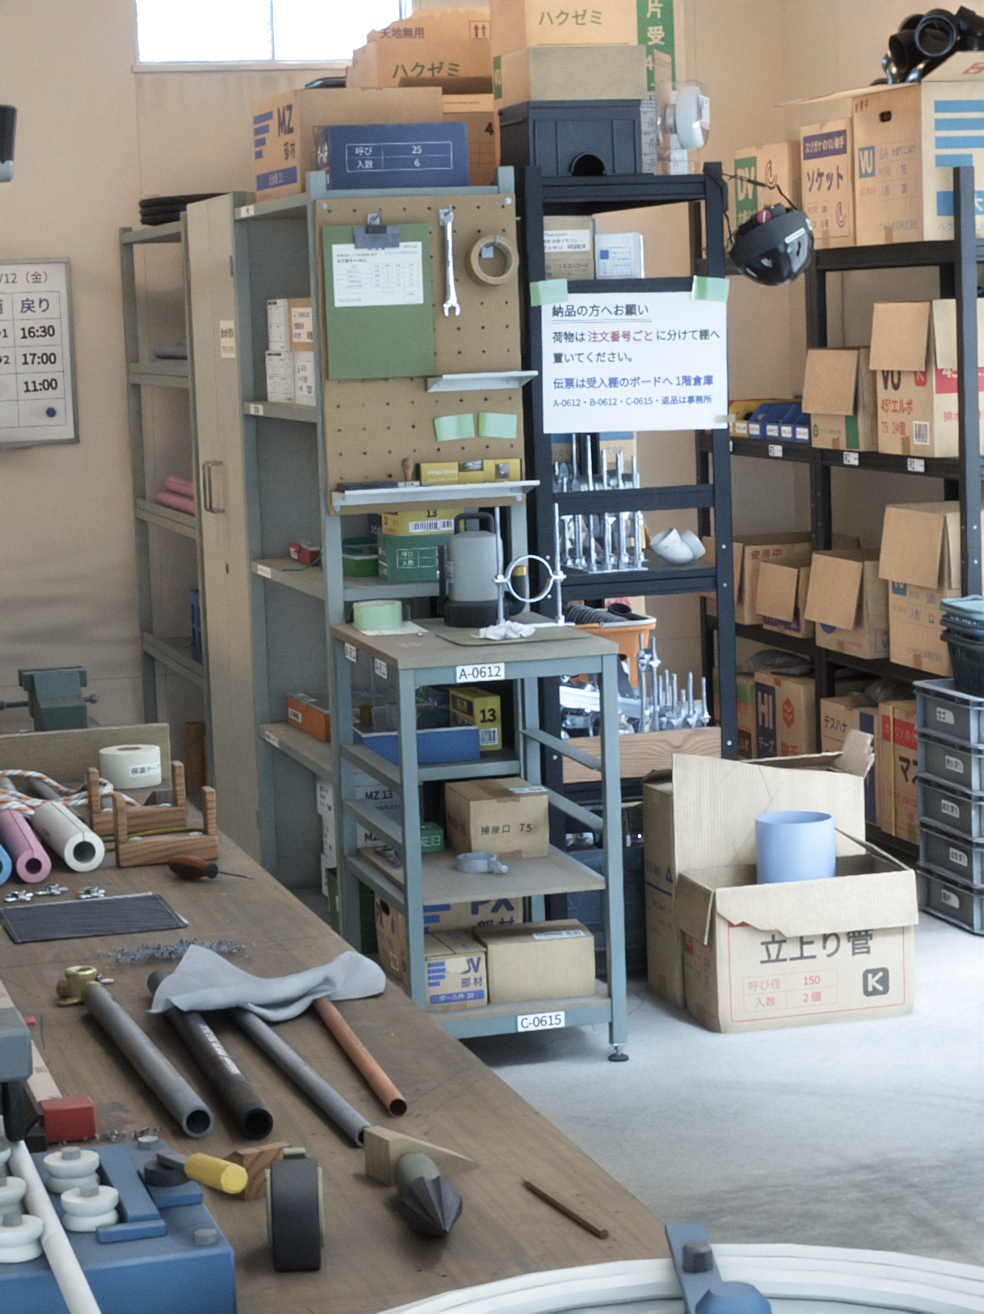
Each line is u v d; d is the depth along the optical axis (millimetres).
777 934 5943
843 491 9146
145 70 8794
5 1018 2042
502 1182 2138
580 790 6340
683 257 9359
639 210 9301
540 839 5987
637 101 6241
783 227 6220
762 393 9484
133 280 8541
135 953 2937
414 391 6113
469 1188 2126
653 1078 5627
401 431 6115
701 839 6145
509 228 6133
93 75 8774
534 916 6260
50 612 8913
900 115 7079
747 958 5932
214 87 8880
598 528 6676
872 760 6261
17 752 4070
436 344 6116
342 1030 2550
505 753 6406
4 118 1980
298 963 2886
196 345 7475
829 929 5954
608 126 6234
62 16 8730
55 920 3123
